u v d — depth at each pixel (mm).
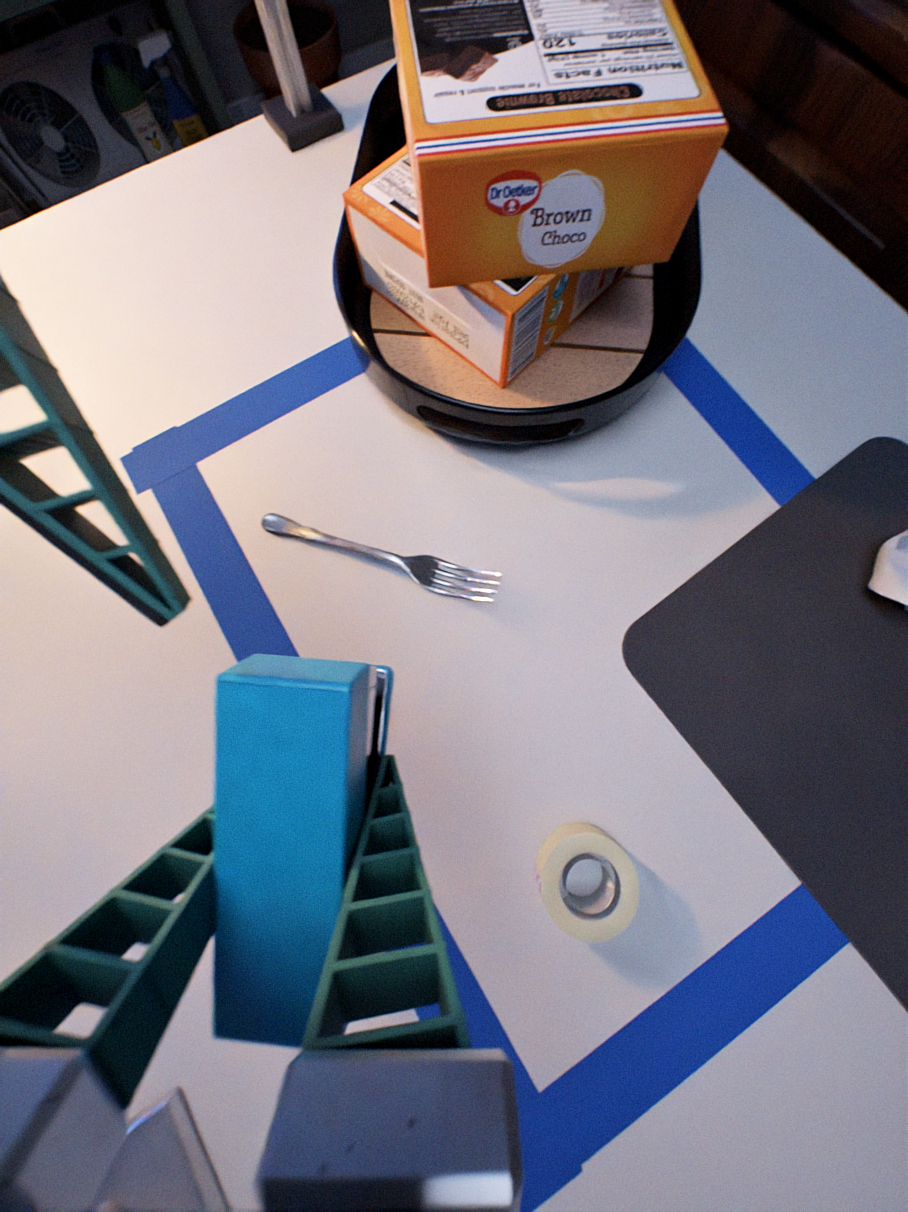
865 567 274
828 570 274
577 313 299
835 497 286
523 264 233
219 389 317
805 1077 214
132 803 249
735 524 286
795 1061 215
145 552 64
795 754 247
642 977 225
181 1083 216
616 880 225
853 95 412
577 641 269
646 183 201
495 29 203
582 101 190
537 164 188
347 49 1284
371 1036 53
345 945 67
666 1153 207
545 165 189
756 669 259
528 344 275
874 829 237
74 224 360
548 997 224
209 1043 220
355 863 78
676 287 303
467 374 296
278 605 277
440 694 262
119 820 247
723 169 366
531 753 253
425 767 252
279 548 286
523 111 189
